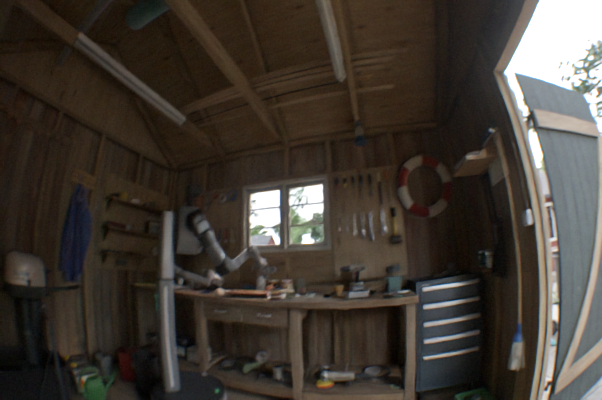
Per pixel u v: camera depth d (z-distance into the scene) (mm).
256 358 2057
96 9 877
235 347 2290
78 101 1639
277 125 2474
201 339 1832
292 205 2557
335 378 1556
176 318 2661
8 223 857
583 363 526
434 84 2032
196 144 2869
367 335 2058
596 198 749
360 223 2248
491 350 1273
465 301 1442
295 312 1677
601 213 705
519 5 614
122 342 1913
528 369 766
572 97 914
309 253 2337
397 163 2326
